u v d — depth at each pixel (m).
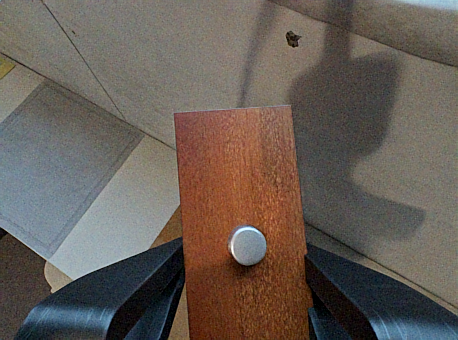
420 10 0.112
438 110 0.144
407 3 0.112
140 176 0.447
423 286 0.365
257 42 0.172
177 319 0.368
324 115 0.194
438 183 0.189
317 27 0.142
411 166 0.189
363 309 0.069
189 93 0.274
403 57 0.131
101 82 0.386
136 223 0.421
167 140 0.444
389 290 0.078
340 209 0.307
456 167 0.170
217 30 0.183
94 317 0.067
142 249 0.407
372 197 0.250
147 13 0.207
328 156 0.234
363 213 0.285
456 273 0.286
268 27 0.159
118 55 0.290
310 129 0.216
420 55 0.125
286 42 0.160
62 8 0.272
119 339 0.071
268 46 0.170
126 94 0.372
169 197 0.432
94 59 0.333
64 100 0.507
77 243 0.415
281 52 0.169
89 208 0.433
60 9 0.276
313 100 0.188
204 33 0.192
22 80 0.530
